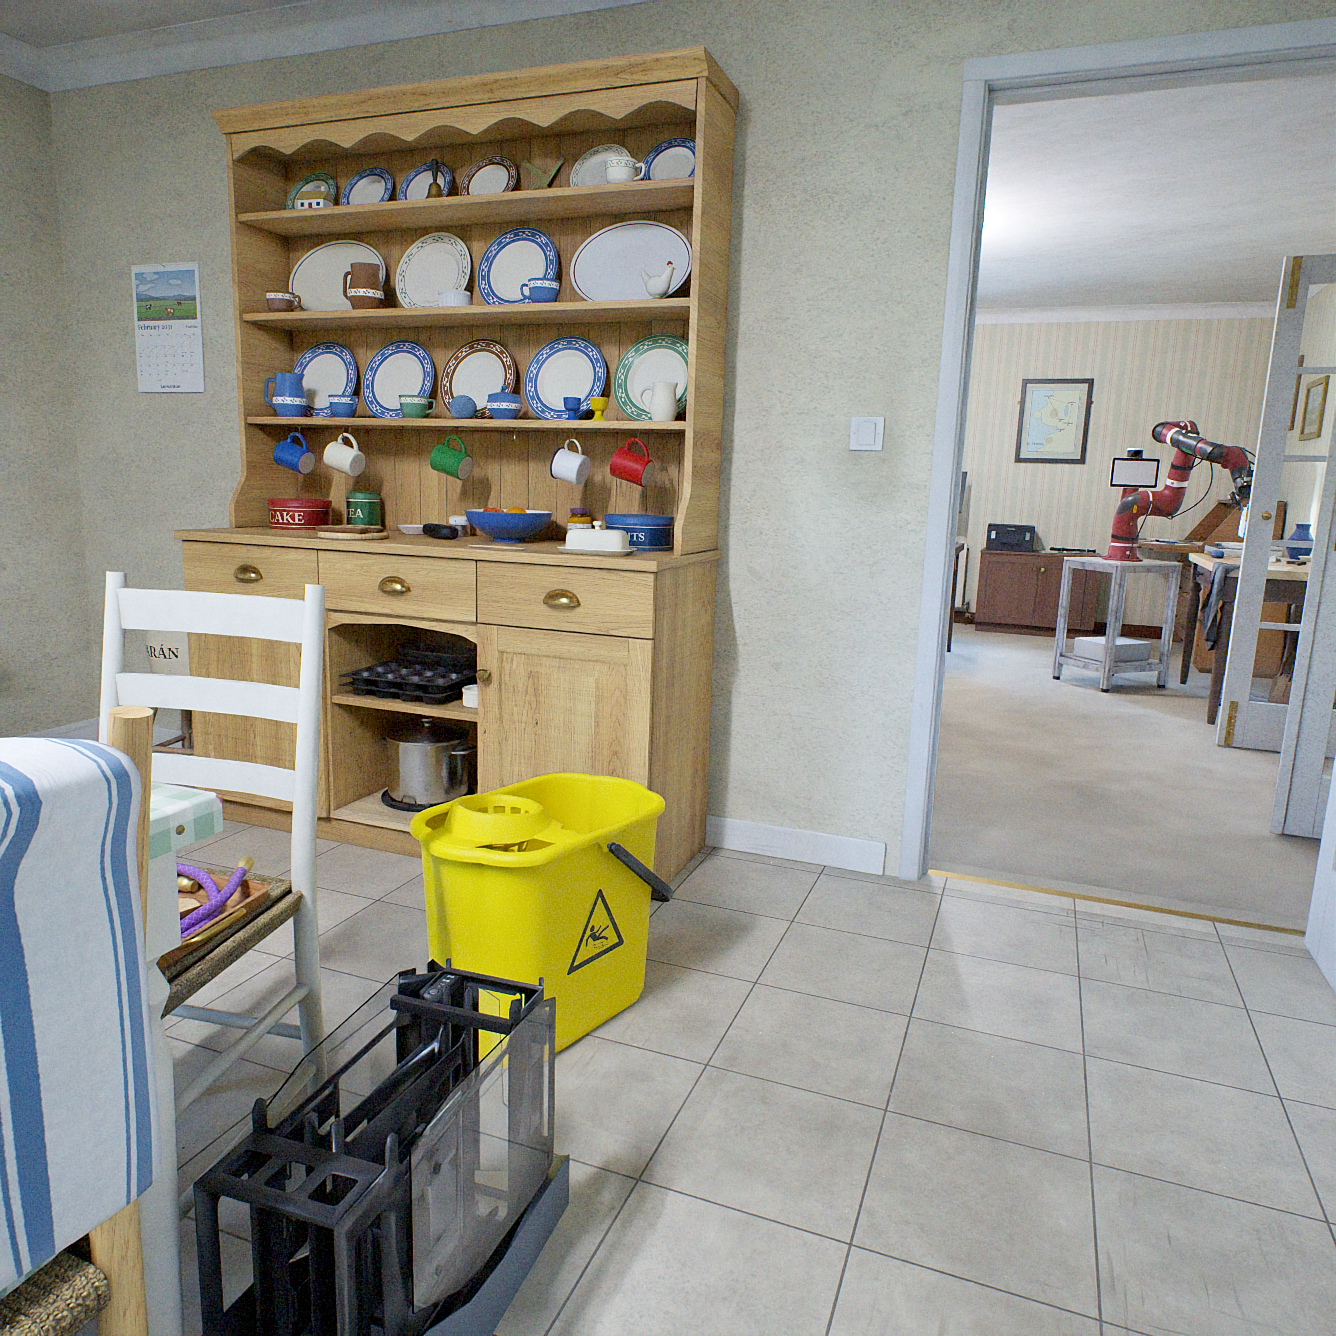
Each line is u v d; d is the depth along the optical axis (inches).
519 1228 50.22
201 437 132.51
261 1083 67.78
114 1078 25.24
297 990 57.64
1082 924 96.92
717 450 104.69
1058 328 286.46
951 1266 53.82
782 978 84.45
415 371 116.72
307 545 104.09
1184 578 270.26
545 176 106.68
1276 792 123.16
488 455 115.63
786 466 104.41
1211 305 269.92
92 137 130.96
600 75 93.80
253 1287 43.46
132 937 25.52
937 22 92.43
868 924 95.37
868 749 106.16
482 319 108.52
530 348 111.46
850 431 101.14
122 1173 25.98
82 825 23.41
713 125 94.15
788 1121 65.58
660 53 90.65
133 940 25.57
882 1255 54.43
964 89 92.03
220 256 126.56
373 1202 38.27
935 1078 70.89
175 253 129.09
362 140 105.57
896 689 104.01
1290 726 121.40
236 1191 37.45
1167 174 162.35
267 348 119.33
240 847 109.41
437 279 113.17
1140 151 151.87
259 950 86.34
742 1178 60.08
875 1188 59.60
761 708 109.83
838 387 101.14
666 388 99.18
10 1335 27.40
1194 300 266.43
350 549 102.17
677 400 104.01
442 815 74.53
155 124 126.90
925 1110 67.21
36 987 23.52
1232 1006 82.26
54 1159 24.34
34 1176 24.05
